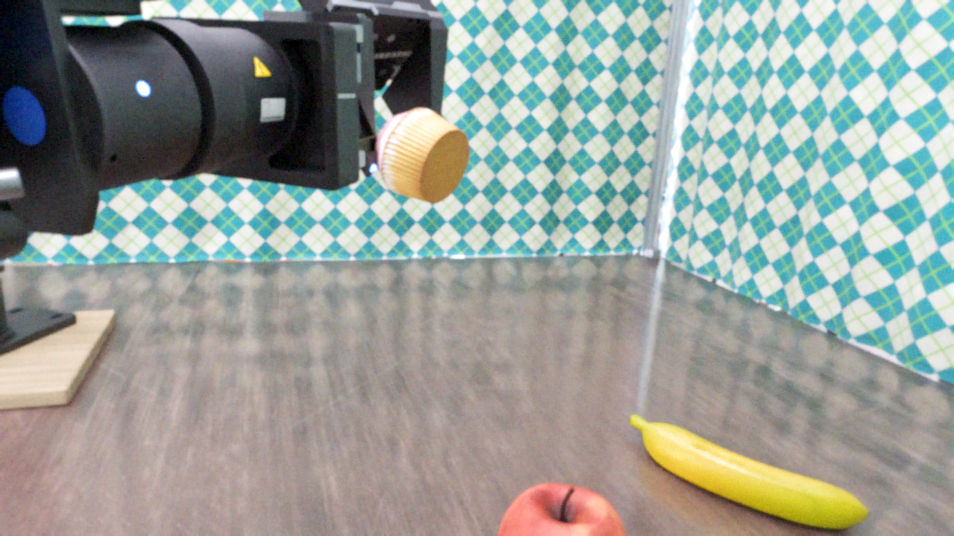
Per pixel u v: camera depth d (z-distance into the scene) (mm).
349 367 659
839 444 566
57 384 551
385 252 1089
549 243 1184
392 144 431
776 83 938
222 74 247
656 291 998
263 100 271
